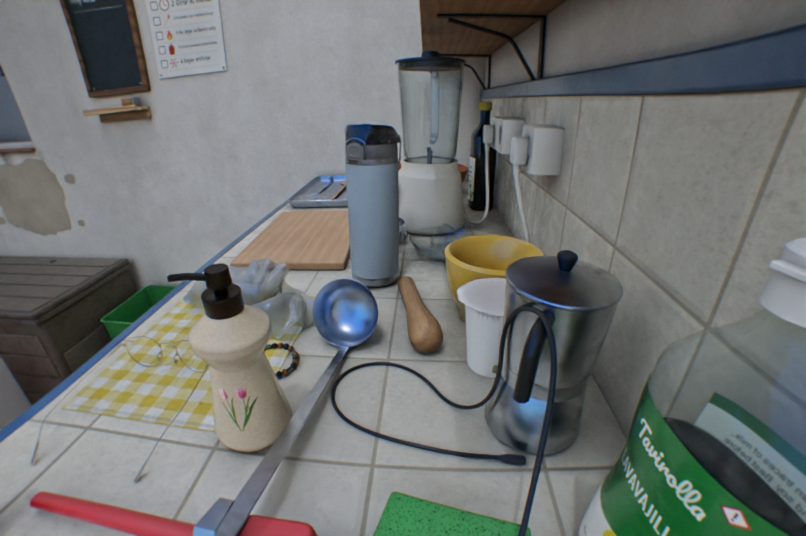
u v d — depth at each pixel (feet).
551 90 1.728
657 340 0.915
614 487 0.619
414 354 1.474
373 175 1.720
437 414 1.179
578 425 1.018
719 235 0.701
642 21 1.003
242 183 4.815
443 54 3.630
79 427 1.087
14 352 4.099
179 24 3.981
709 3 0.749
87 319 4.548
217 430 1.014
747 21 0.658
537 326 0.768
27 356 4.114
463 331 1.611
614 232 1.176
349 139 1.672
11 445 1.014
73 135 4.683
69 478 0.919
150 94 4.377
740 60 0.624
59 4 3.971
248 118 4.441
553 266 0.925
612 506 0.610
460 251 1.734
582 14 1.417
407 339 1.568
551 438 0.976
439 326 1.457
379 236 1.852
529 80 2.276
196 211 5.042
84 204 5.143
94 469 0.949
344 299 1.624
